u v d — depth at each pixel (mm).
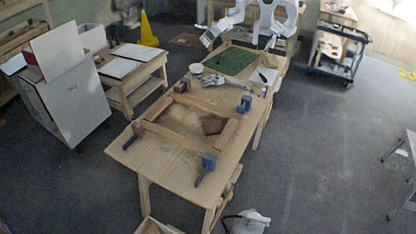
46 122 1764
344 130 2119
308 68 2819
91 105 1826
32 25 2382
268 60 1598
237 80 1432
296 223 1410
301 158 1864
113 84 1813
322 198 1547
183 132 1098
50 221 1348
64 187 1600
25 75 1348
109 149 1006
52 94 1418
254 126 1129
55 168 1741
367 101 2521
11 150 1861
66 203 1488
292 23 1858
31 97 1462
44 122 1798
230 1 2767
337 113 2332
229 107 1246
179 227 1416
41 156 1835
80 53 1513
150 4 4921
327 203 1509
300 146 1972
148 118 1092
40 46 1179
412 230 1190
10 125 2167
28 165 1736
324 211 1460
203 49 3546
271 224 1420
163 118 1176
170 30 4316
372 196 1502
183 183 876
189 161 963
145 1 4748
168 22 4753
